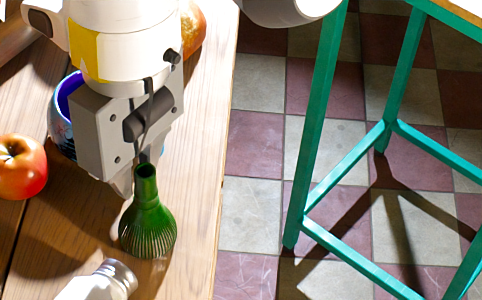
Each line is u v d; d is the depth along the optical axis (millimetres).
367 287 1586
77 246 758
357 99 1984
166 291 725
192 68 945
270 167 1818
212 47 973
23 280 726
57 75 930
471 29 1025
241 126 1909
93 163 639
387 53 2111
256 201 1746
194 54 963
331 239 1526
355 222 1709
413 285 1590
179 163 840
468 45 2142
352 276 1606
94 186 813
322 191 1613
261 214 1721
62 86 836
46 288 721
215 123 883
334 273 1611
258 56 2088
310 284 1591
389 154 1854
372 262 1633
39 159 768
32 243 758
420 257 1642
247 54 2093
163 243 765
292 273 1610
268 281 1595
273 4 517
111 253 754
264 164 1824
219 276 1601
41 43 969
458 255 1644
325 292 1577
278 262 1631
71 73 933
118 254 753
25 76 927
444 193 1770
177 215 790
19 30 932
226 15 1017
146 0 556
